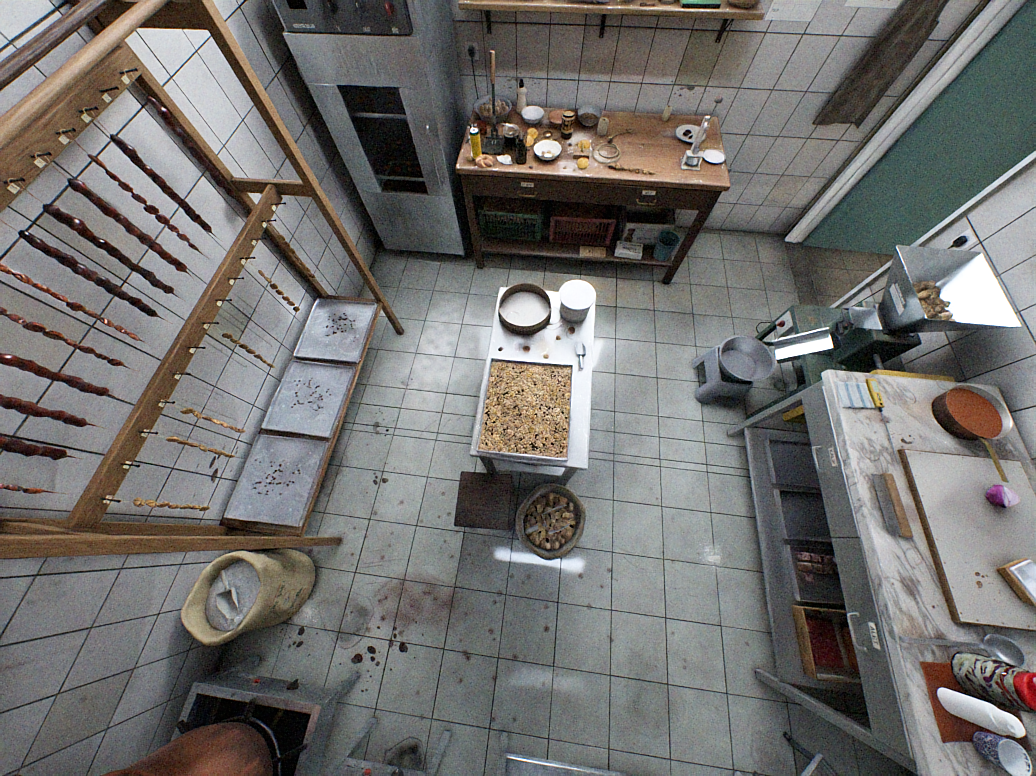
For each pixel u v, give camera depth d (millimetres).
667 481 2128
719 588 1894
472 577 1940
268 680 1572
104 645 1275
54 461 1089
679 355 2477
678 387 2378
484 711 1703
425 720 1693
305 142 2000
